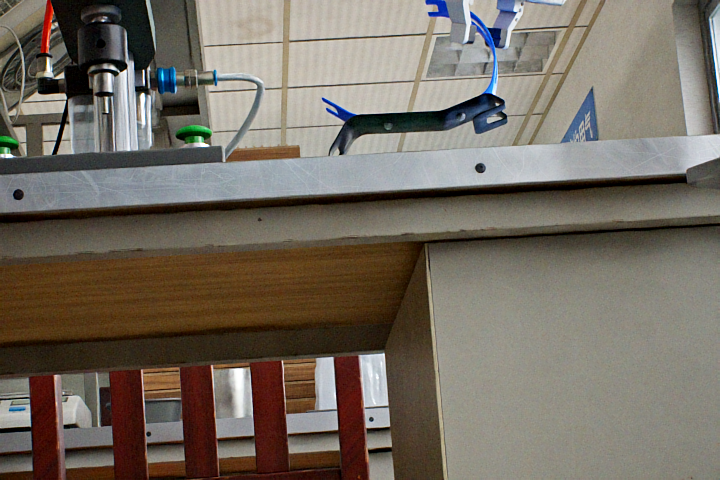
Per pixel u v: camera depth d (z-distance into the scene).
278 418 2.054
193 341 1.849
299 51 7.238
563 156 1.336
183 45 4.574
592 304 1.368
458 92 7.927
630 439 1.343
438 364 1.350
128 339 1.874
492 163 1.332
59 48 4.187
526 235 1.527
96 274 1.553
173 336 1.876
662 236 1.384
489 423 1.341
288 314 1.802
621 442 1.342
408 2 6.773
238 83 7.582
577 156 1.337
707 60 5.798
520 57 7.546
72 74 1.708
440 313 1.360
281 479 2.040
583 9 6.992
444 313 1.360
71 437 2.718
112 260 1.504
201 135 1.419
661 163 1.339
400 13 6.884
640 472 1.337
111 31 1.522
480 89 7.908
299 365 3.017
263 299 1.717
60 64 4.319
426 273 1.367
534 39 7.372
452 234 1.351
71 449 2.772
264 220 1.338
